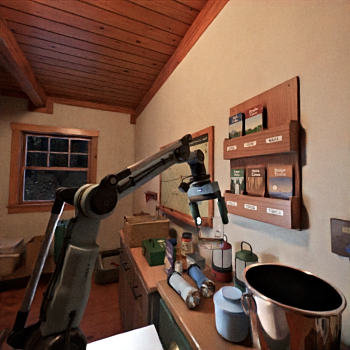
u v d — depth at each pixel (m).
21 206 2.691
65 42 1.738
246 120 0.916
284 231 0.761
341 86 0.598
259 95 0.876
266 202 0.772
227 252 0.896
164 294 0.792
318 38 0.663
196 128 1.426
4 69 2.187
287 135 0.697
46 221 2.844
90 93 2.803
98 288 2.318
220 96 1.166
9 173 2.684
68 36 1.668
